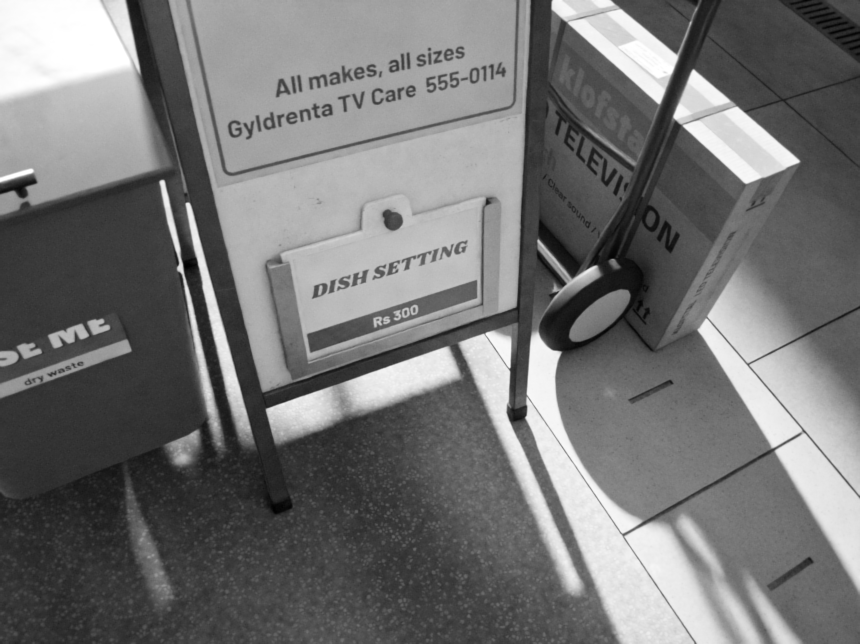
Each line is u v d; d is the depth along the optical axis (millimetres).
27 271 611
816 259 1517
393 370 1271
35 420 768
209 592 1031
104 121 580
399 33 761
